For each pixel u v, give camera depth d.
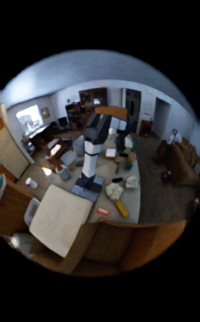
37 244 0.215
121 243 0.190
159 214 0.607
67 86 1.627
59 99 2.274
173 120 1.118
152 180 1.118
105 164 0.635
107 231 0.271
